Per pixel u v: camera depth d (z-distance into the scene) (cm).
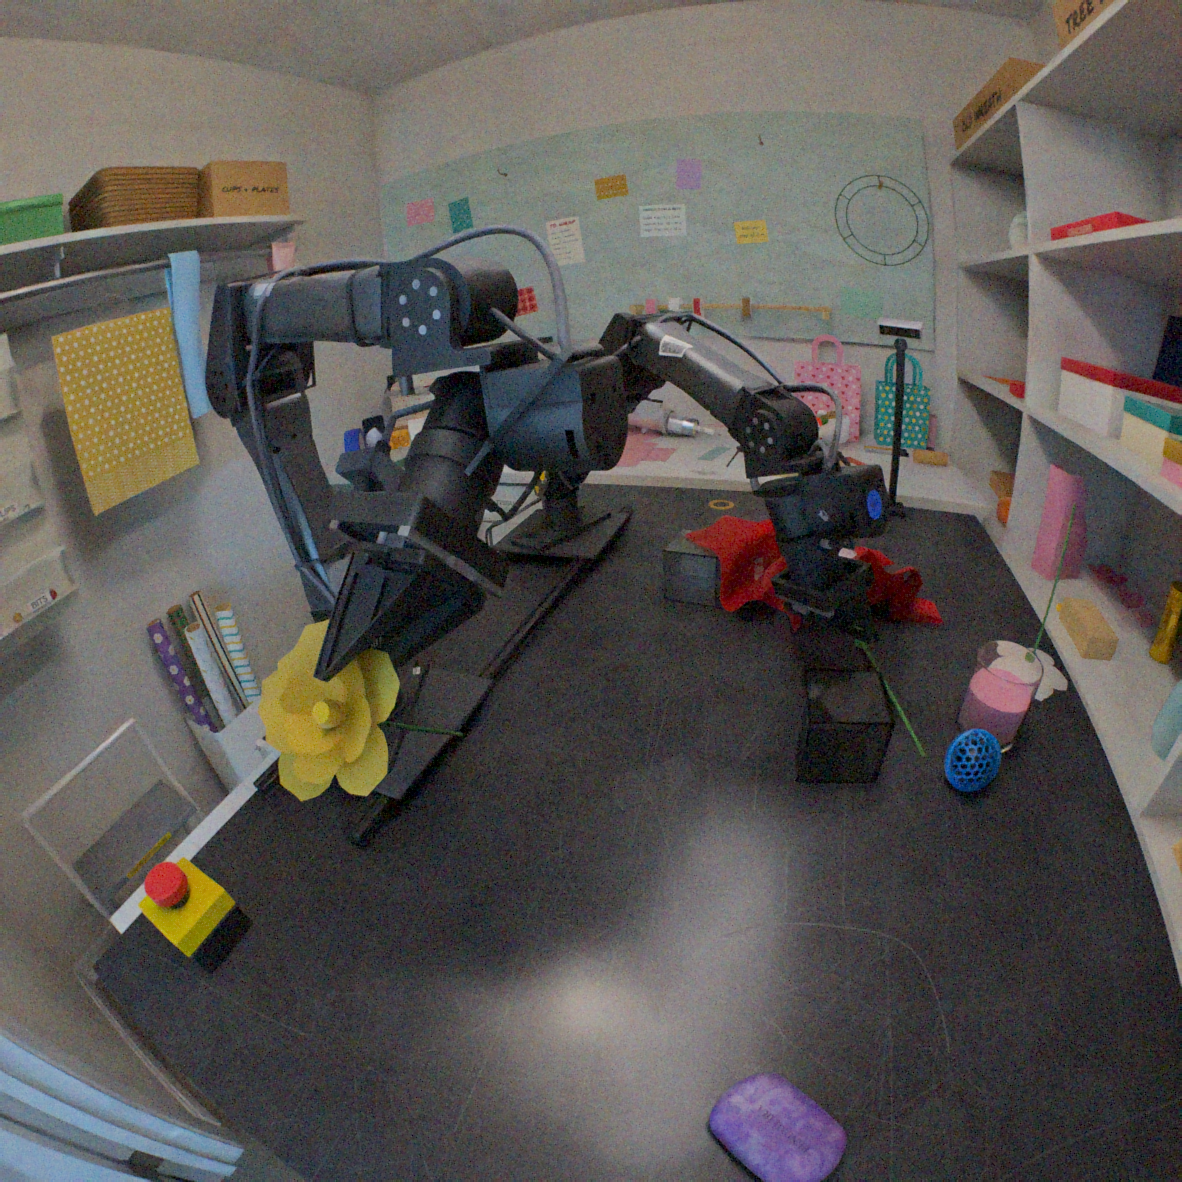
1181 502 38.9
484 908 39.0
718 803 46.8
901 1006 26.4
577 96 137.5
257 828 45.8
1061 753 42.4
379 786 48.0
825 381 147.9
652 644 70.2
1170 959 19.5
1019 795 39.7
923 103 101.4
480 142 155.6
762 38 107.9
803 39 103.6
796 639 67.9
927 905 33.1
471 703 58.5
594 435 29.7
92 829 100.3
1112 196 56.9
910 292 134.4
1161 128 40.1
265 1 71.4
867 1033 25.4
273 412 41.5
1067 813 35.9
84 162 70.2
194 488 133.7
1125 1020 17.8
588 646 71.1
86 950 89.2
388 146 164.7
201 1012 27.3
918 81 97.7
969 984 26.1
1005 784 41.4
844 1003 28.0
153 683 124.4
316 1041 27.3
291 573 175.2
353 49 112.8
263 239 126.0
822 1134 18.3
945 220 119.3
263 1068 24.4
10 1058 27.4
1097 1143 11.6
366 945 35.4
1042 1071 17.9
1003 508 113.7
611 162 146.1
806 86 112.9
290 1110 21.9
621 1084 25.4
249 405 39.3
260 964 32.5
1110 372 60.9
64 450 91.7
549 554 91.1
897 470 98.1
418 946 35.6
